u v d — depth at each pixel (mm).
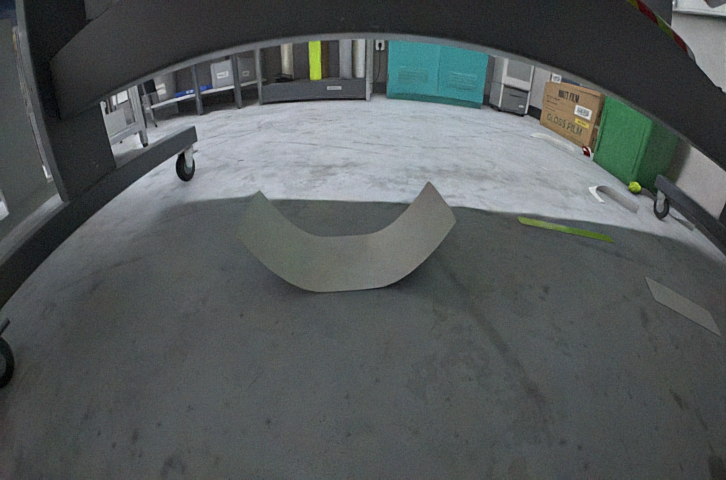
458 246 428
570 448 169
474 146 952
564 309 309
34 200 357
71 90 194
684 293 298
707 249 439
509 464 173
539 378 234
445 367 257
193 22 183
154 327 266
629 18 139
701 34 362
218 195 573
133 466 138
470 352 270
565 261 397
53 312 234
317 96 1844
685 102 157
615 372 218
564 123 1501
